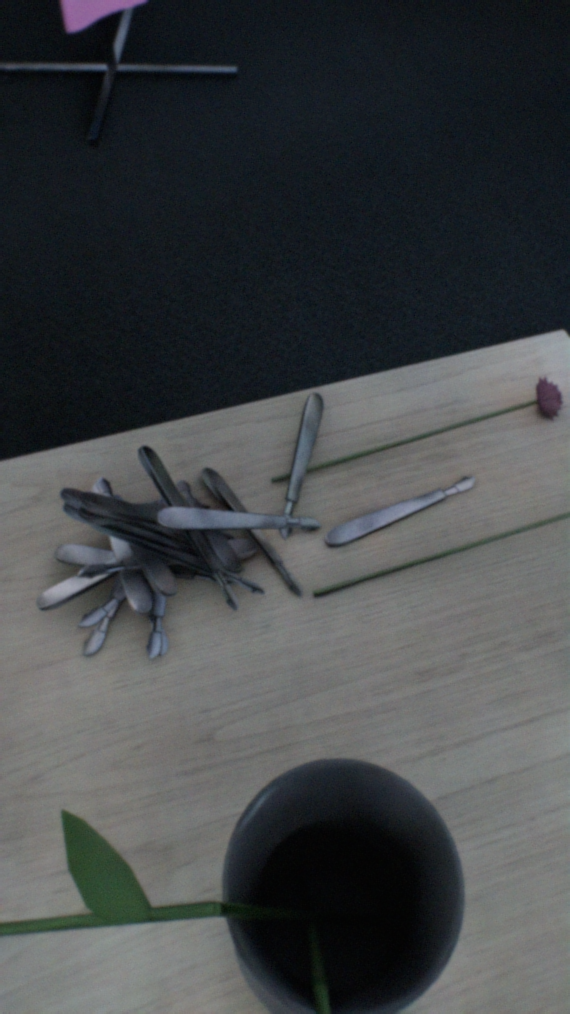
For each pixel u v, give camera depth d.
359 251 1.896
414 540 0.626
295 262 1.874
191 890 0.486
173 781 0.523
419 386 0.717
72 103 2.253
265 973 0.271
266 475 0.661
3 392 1.645
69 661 0.569
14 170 2.075
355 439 0.683
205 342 1.727
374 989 0.295
